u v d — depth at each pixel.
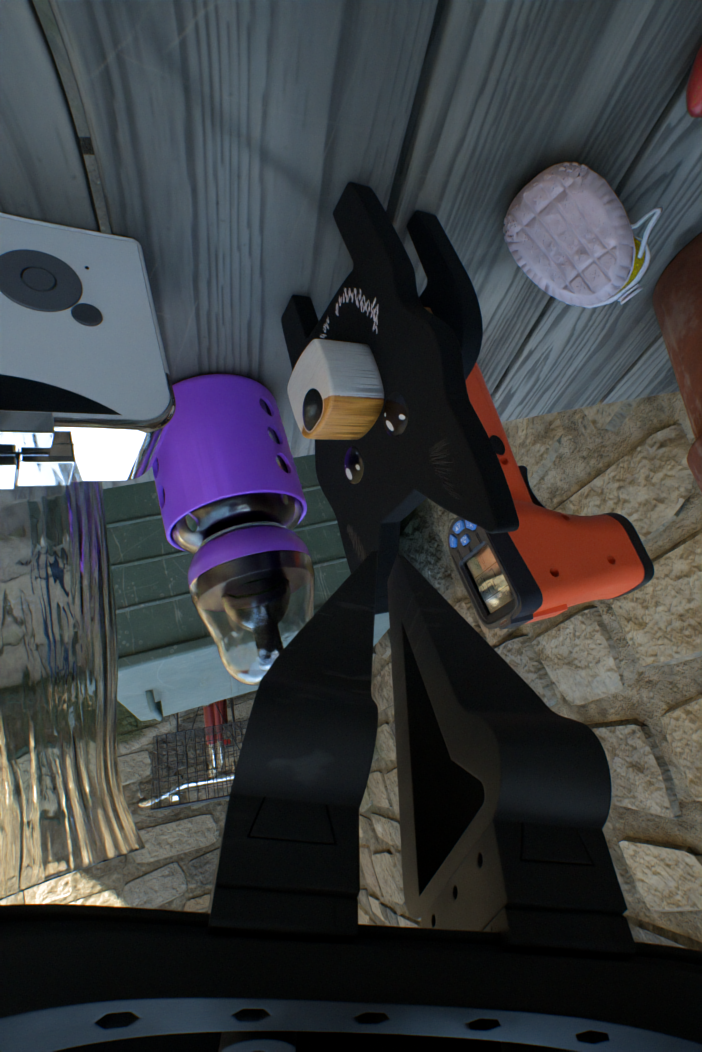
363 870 2.738
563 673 0.867
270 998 0.071
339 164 0.226
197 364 0.302
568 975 0.081
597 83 0.228
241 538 0.280
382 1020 0.078
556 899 0.087
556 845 0.094
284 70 0.190
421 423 0.205
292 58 0.187
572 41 0.211
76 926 0.075
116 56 0.174
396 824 1.983
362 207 0.226
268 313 0.285
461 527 0.328
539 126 0.237
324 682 0.108
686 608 0.620
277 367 0.323
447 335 0.200
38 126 0.184
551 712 0.115
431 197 0.253
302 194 0.233
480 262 0.298
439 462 0.199
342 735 0.091
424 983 0.076
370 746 0.092
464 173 0.247
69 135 0.188
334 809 0.090
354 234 0.232
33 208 0.205
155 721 3.505
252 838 0.084
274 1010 0.074
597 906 0.088
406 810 0.131
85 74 0.176
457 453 0.191
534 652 0.940
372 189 0.241
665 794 0.708
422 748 0.135
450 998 0.076
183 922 0.078
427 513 1.237
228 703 3.632
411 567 0.155
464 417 0.193
